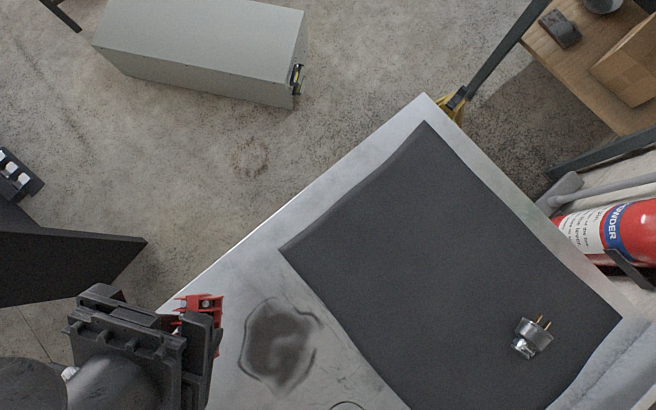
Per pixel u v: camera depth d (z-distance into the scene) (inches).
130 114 55.20
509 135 54.29
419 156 18.29
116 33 48.19
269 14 48.69
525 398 16.00
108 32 48.23
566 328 16.59
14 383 5.03
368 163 18.35
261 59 47.34
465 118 54.87
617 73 38.37
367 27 58.08
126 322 8.27
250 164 53.52
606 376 16.06
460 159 18.25
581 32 41.96
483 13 58.52
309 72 56.51
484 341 16.54
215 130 54.63
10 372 5.13
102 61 57.03
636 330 16.69
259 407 16.09
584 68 41.03
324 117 54.98
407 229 17.58
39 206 52.36
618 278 23.08
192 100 55.63
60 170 53.45
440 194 17.91
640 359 15.51
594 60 41.23
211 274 17.27
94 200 52.51
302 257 17.29
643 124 39.64
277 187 52.80
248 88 50.49
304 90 55.90
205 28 48.30
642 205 19.04
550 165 52.93
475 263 17.24
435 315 16.77
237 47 47.71
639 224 18.59
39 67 56.86
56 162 53.70
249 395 16.19
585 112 54.99
